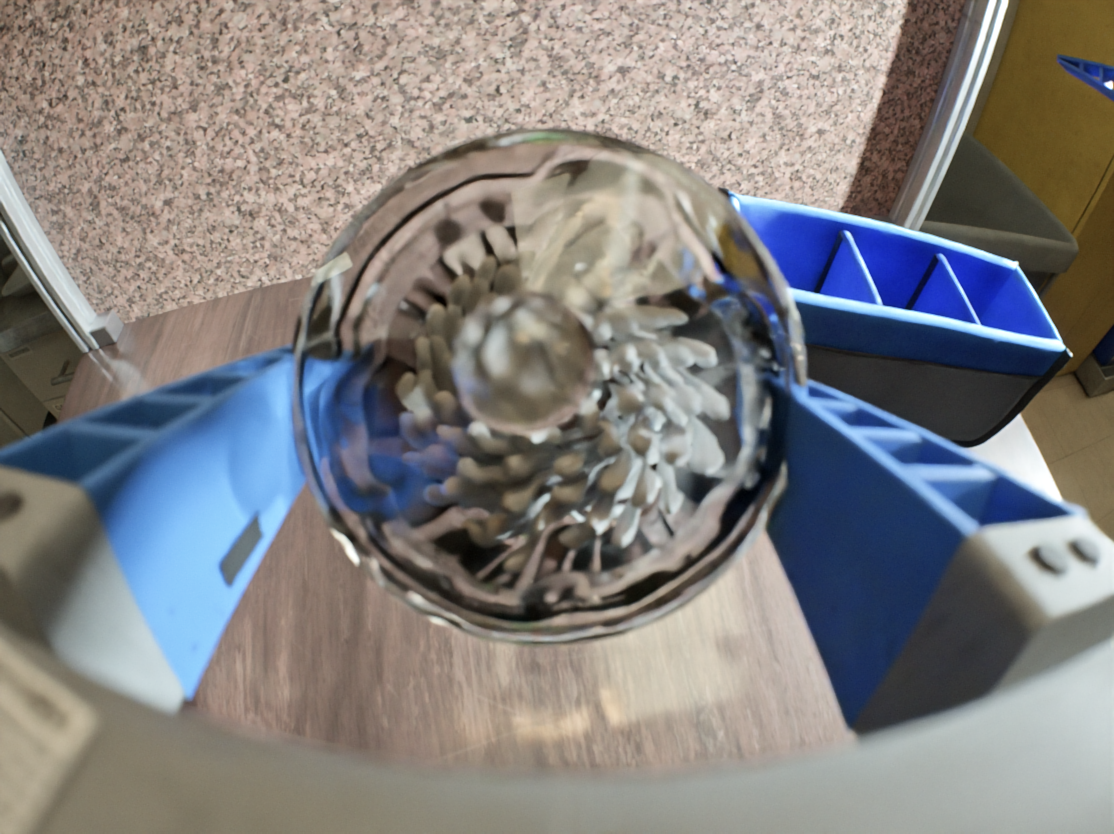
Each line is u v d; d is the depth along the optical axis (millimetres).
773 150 425
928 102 372
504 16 300
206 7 229
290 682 264
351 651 278
